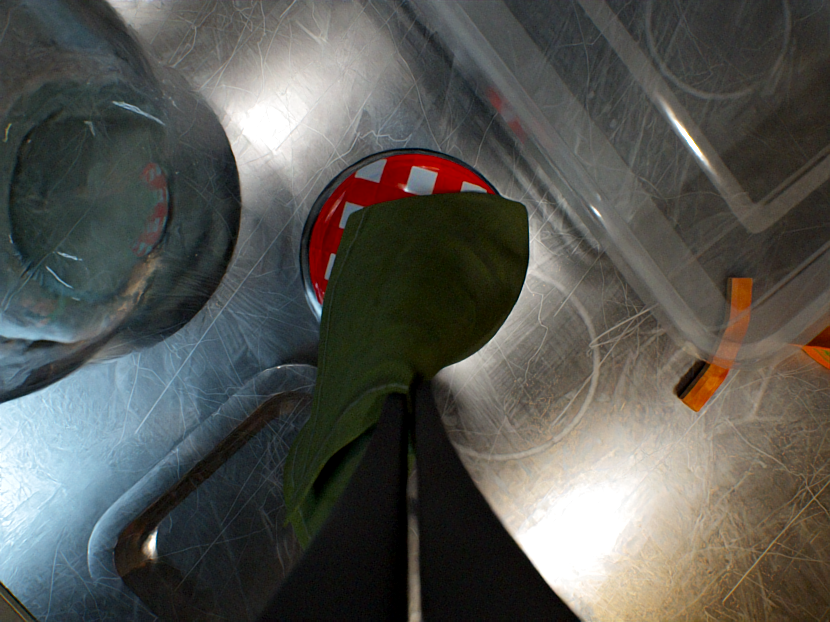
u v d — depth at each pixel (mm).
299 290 370
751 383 388
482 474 382
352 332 197
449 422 379
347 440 154
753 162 380
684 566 393
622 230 378
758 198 382
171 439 371
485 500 97
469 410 380
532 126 372
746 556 395
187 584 375
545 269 377
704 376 377
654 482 388
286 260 369
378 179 286
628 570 391
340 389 185
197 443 350
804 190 383
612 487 387
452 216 249
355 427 153
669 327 383
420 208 257
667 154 377
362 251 248
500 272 236
